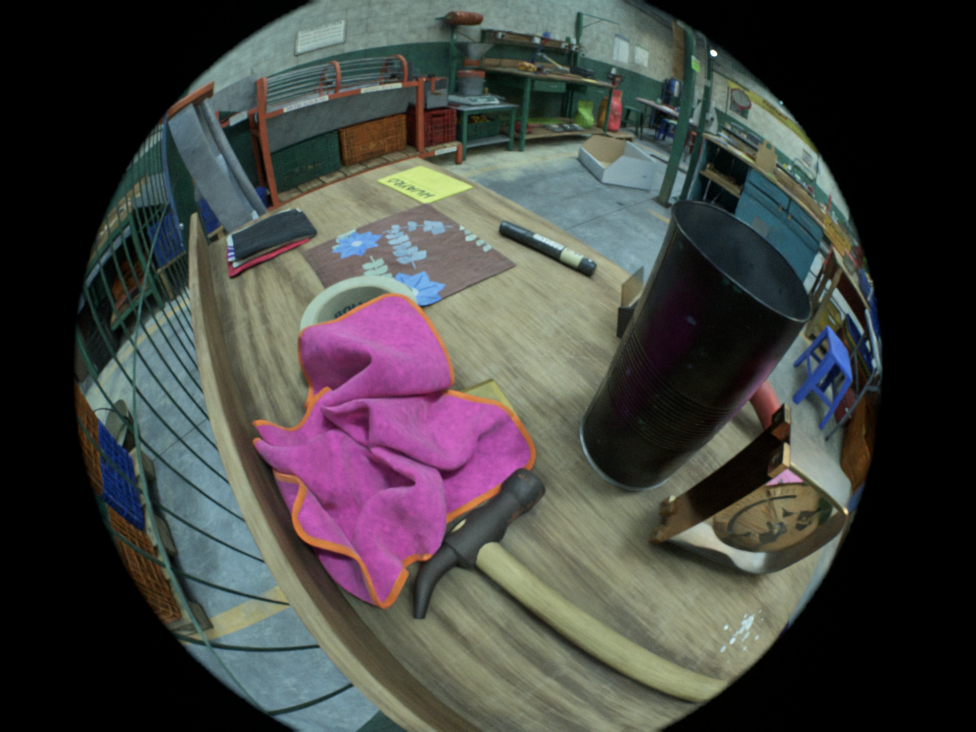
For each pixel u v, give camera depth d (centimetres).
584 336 37.0
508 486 24.6
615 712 14.2
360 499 24.1
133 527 59.0
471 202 53.8
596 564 23.3
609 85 283.2
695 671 15.3
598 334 37.3
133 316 156.3
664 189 243.4
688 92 161.7
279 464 23.0
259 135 153.0
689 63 135.4
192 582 74.8
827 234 269.2
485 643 19.6
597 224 215.2
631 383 21.0
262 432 25.2
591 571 23.0
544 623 20.5
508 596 21.9
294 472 22.7
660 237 215.0
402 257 43.7
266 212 57.2
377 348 25.4
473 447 26.4
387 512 22.6
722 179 207.0
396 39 189.0
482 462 27.6
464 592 22.0
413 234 47.1
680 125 191.7
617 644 17.1
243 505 16.9
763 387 27.0
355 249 44.9
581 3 210.8
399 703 11.0
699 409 17.6
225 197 47.1
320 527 19.6
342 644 13.0
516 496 24.1
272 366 33.0
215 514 95.2
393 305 31.3
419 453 24.1
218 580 79.6
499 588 22.3
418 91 193.7
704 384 16.2
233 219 51.4
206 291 33.0
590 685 16.7
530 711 15.5
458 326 37.0
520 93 313.3
